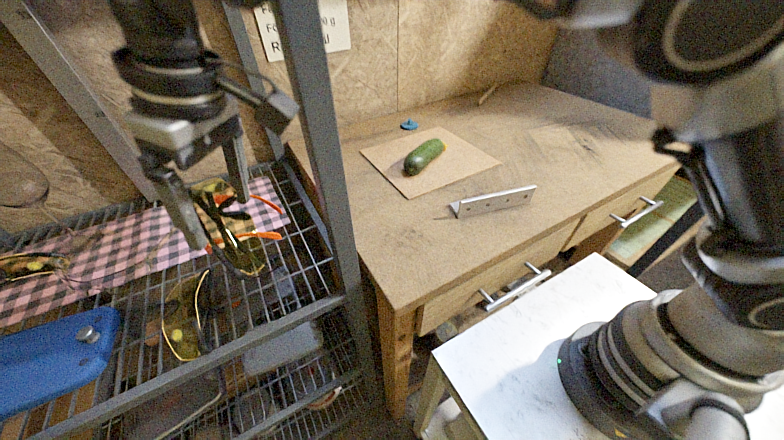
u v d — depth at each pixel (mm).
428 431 884
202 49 199
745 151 158
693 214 863
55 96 508
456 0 762
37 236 585
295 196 854
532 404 424
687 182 1510
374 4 670
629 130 735
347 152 707
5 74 466
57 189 591
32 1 435
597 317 520
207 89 202
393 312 395
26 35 423
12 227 593
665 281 1415
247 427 817
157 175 219
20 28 416
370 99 816
